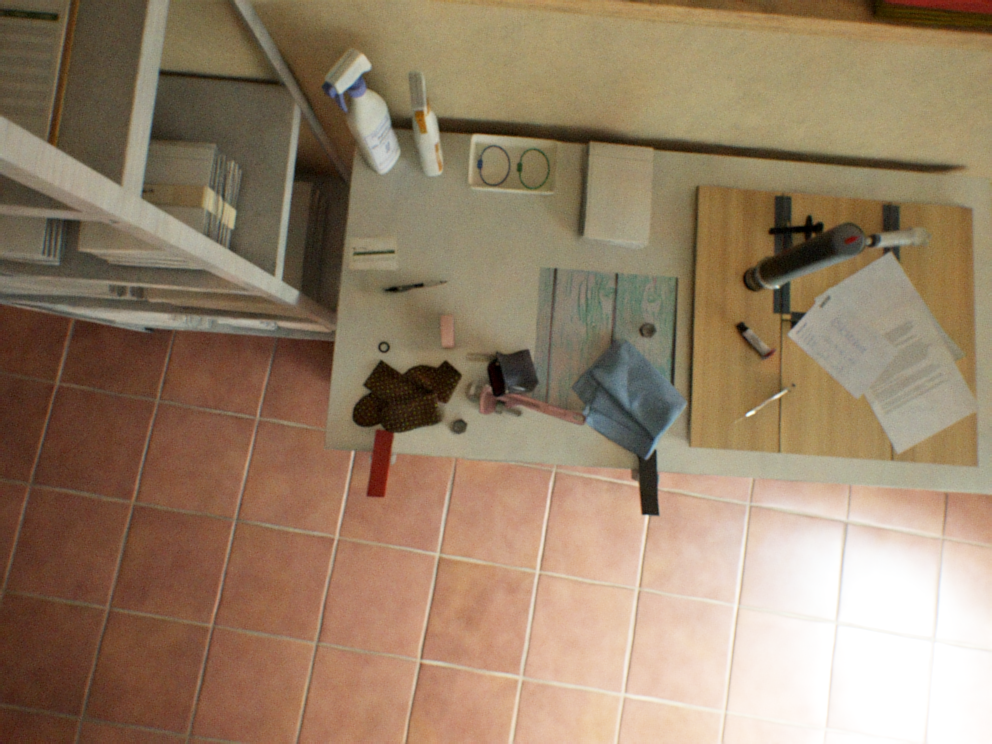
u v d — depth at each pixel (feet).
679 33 2.297
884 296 3.073
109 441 5.618
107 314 4.511
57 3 1.605
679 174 3.154
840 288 3.071
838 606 5.709
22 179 1.302
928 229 3.127
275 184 2.796
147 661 5.416
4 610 5.419
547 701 5.507
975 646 5.717
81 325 5.729
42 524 5.514
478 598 5.586
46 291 3.706
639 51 2.430
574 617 5.599
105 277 2.718
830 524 5.787
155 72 1.685
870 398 3.011
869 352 3.035
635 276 3.079
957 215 3.142
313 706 5.426
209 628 5.468
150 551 5.522
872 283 3.080
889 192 3.187
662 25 2.256
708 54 2.417
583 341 3.031
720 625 5.642
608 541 5.689
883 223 3.119
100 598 5.460
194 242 1.966
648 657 5.584
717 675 5.590
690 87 2.672
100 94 1.596
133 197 1.615
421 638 5.530
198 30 2.504
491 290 3.046
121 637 5.430
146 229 1.687
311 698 5.433
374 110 2.548
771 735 5.548
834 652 5.654
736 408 2.982
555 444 2.971
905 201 3.185
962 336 3.069
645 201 3.029
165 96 2.824
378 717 5.436
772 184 3.167
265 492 5.620
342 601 5.537
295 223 3.630
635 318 3.055
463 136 3.132
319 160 3.846
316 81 2.853
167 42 2.610
